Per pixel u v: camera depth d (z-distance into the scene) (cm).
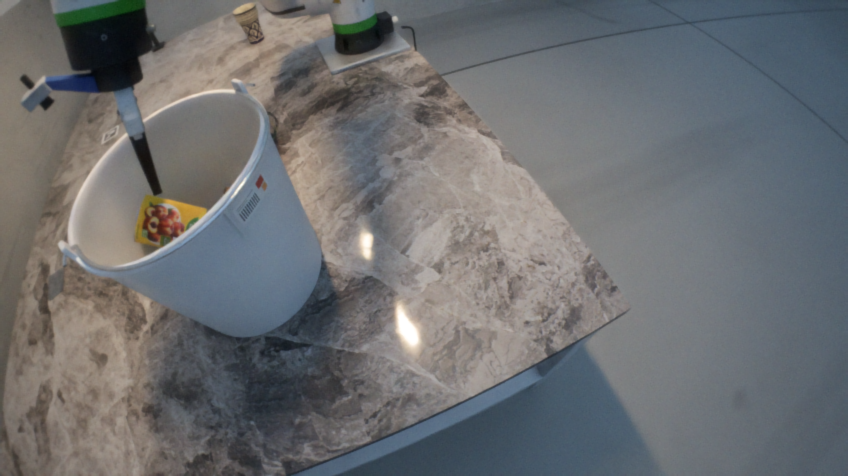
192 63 113.3
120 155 43.2
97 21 24.9
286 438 46.7
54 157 95.7
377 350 53.1
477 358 51.4
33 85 25.5
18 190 75.9
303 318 56.6
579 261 58.4
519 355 51.1
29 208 79.4
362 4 86.2
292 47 107.5
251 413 48.8
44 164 89.8
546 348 51.3
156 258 29.8
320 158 76.0
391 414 48.0
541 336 52.3
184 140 50.3
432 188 68.8
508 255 60.0
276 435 47.0
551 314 54.0
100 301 61.0
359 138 78.3
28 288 64.7
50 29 99.3
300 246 51.8
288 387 50.8
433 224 64.4
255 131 49.6
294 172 74.5
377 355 52.7
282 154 78.0
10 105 75.9
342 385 50.6
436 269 59.6
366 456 85.2
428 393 49.3
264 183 39.6
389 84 88.9
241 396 50.2
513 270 58.5
